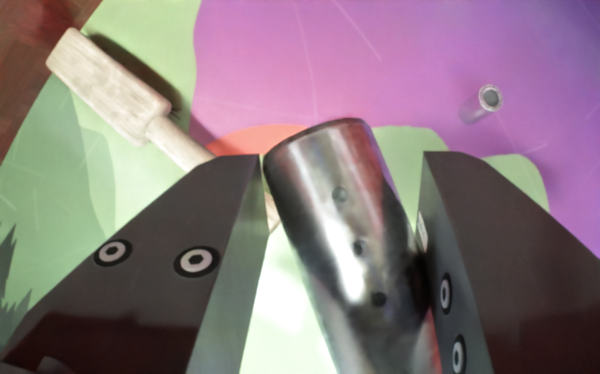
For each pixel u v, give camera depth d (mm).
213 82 337
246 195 88
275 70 332
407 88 321
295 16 333
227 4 339
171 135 290
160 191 338
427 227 93
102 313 58
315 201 90
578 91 305
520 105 311
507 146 311
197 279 65
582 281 55
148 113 296
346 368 87
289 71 331
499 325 51
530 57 311
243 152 332
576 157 303
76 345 52
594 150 301
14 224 354
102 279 66
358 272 86
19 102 335
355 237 87
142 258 70
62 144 350
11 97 320
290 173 93
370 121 323
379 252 86
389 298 84
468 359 56
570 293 53
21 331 54
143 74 344
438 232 82
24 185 354
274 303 325
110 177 343
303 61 330
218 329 64
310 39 331
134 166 341
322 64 329
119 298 61
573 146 304
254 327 325
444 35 320
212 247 72
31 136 355
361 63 326
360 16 328
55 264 346
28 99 346
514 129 311
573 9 307
